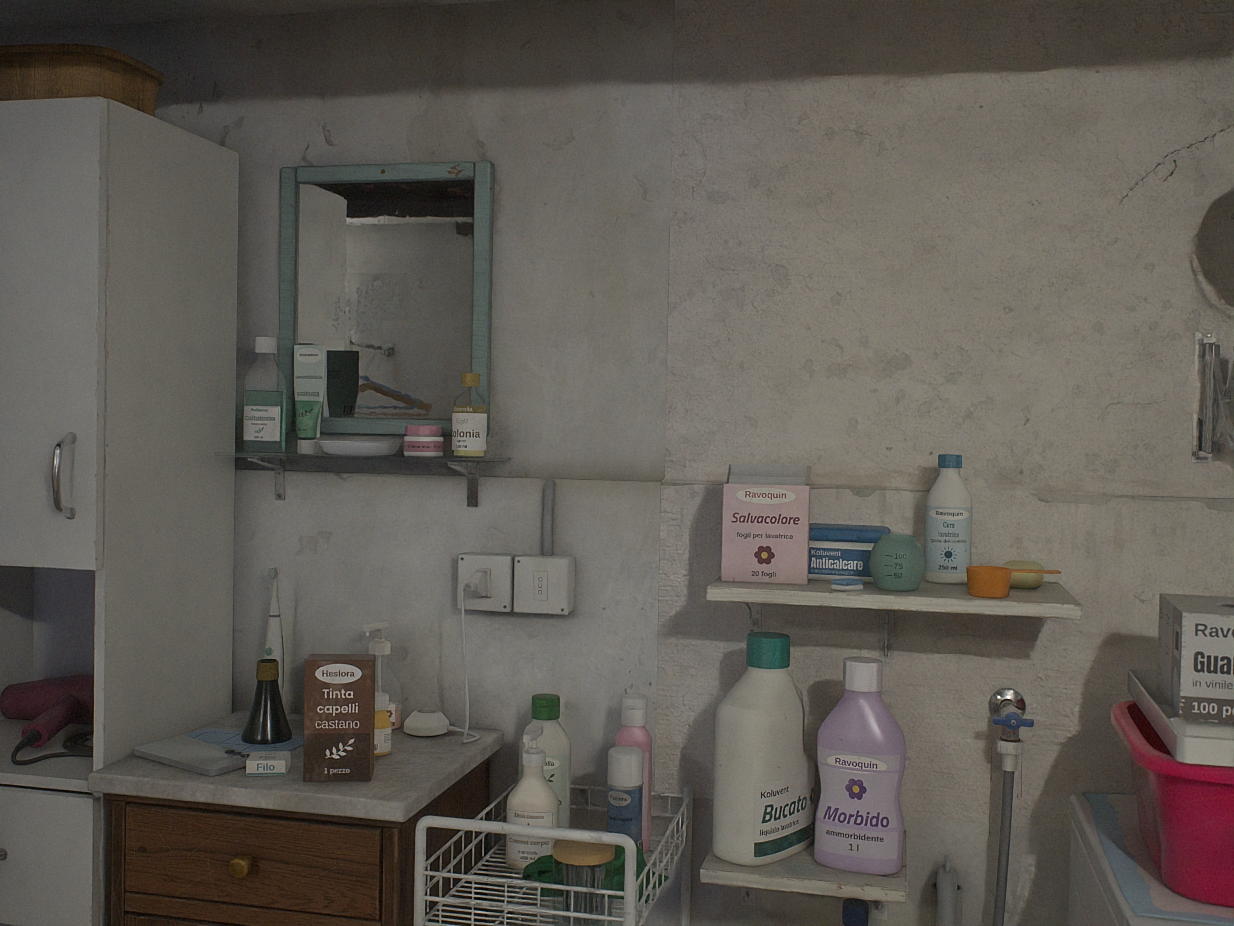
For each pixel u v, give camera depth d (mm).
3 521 1654
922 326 1743
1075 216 1695
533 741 1642
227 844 1564
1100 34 1682
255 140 1973
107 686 1651
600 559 1824
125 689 1690
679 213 1820
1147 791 1312
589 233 1851
